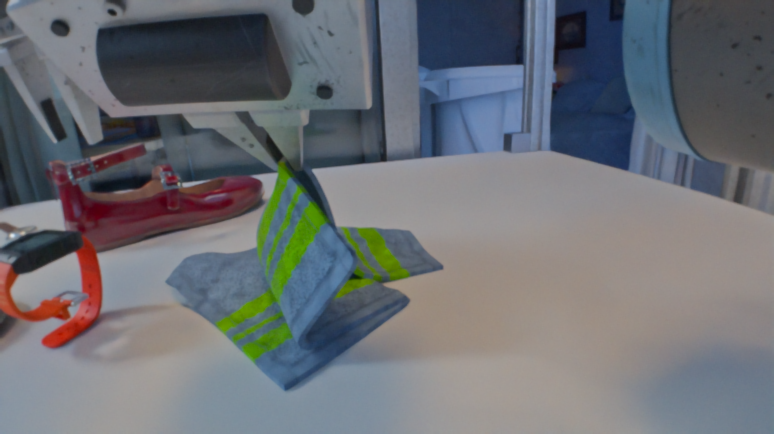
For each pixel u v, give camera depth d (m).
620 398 0.164
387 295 0.248
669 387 0.166
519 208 0.423
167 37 0.103
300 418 0.166
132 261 0.339
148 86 0.110
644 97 0.118
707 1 0.088
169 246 0.370
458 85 1.182
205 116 0.156
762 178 0.859
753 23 0.078
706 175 1.000
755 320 0.202
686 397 0.158
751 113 0.089
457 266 0.298
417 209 0.439
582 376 0.179
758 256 0.277
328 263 0.186
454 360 0.198
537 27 0.664
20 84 0.229
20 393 0.175
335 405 0.173
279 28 0.109
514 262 0.300
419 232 0.371
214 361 0.205
